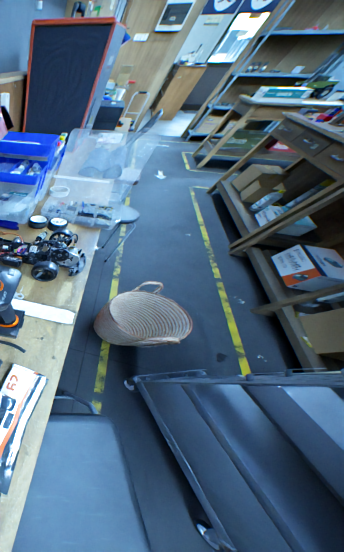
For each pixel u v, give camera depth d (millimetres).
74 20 639
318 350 961
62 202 620
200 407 597
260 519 486
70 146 954
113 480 443
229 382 524
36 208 631
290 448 547
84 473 450
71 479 444
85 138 1043
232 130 2357
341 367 929
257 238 1413
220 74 4885
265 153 2464
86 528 398
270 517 466
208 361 1043
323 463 371
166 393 715
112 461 464
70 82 763
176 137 3801
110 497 426
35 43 705
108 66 775
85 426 508
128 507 417
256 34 2685
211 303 1284
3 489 224
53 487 436
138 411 897
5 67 868
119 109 1060
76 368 1020
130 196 2241
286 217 1321
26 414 270
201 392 637
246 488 507
